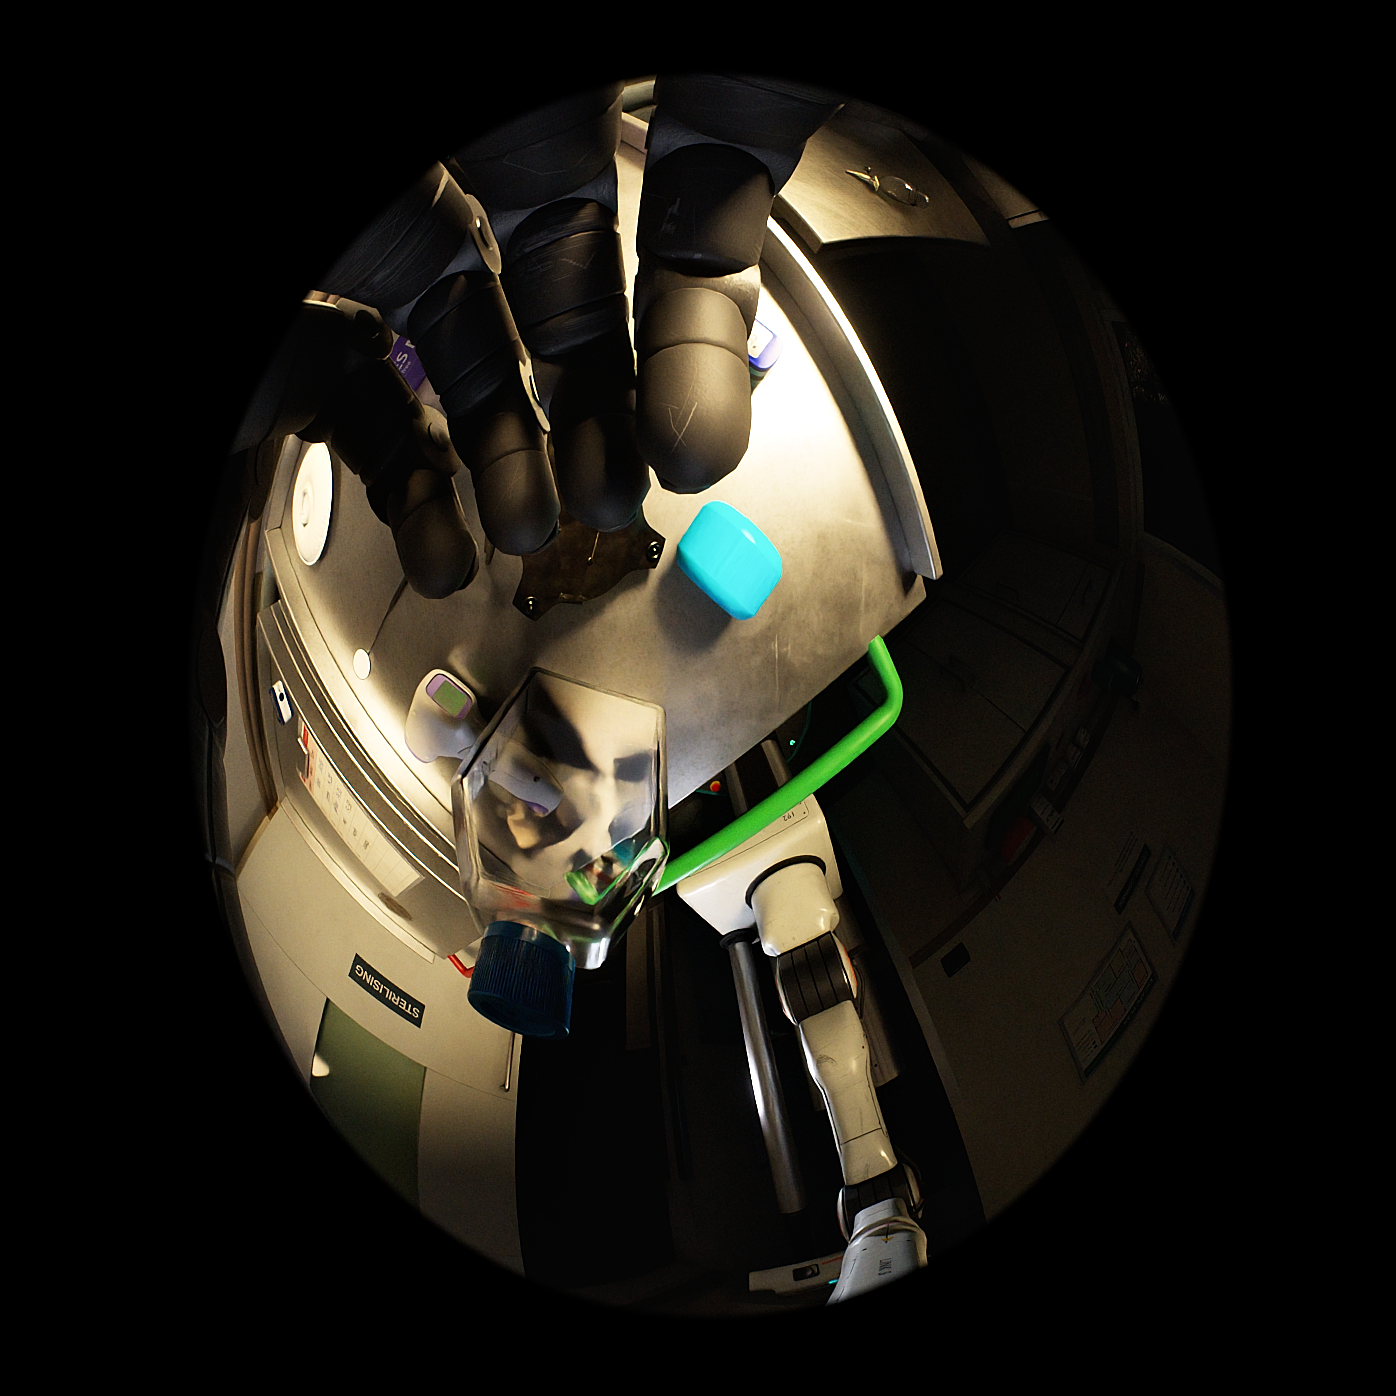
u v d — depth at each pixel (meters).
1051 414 0.431
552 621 0.199
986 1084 0.278
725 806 1.618
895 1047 0.312
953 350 0.712
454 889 0.273
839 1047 0.248
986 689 0.799
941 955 0.760
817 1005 0.316
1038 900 0.566
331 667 0.148
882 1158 0.097
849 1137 0.141
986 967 0.591
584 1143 1.311
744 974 0.507
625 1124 1.467
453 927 0.361
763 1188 0.521
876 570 0.218
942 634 1.084
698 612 0.214
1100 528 0.446
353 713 0.168
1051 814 0.619
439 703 0.171
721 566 0.147
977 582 1.071
